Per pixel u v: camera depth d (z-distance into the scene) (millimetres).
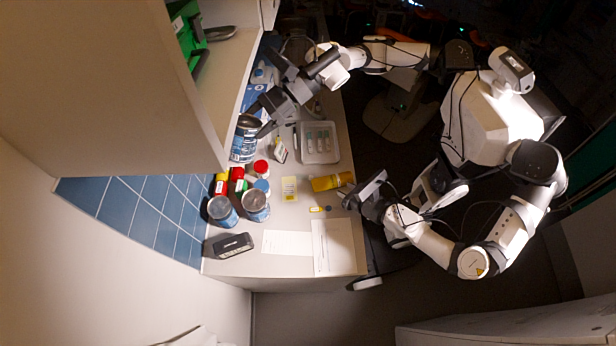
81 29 88
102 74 118
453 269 483
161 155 202
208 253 769
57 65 102
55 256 220
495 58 411
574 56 2459
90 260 290
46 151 178
